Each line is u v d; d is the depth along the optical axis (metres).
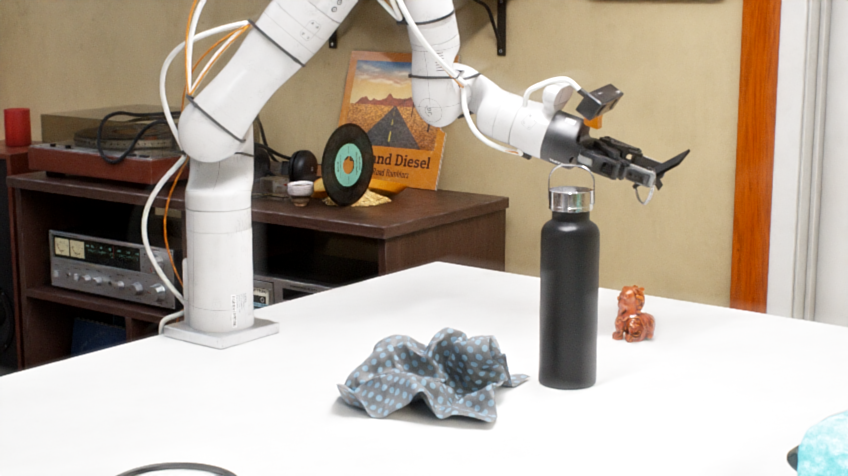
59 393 1.733
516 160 3.151
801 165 2.763
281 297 2.997
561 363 1.740
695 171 2.898
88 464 1.484
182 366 1.851
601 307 2.178
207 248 1.942
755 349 1.938
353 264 3.151
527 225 3.161
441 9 1.935
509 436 1.575
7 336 3.767
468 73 2.024
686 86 2.880
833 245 2.835
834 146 2.802
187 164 3.181
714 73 2.840
